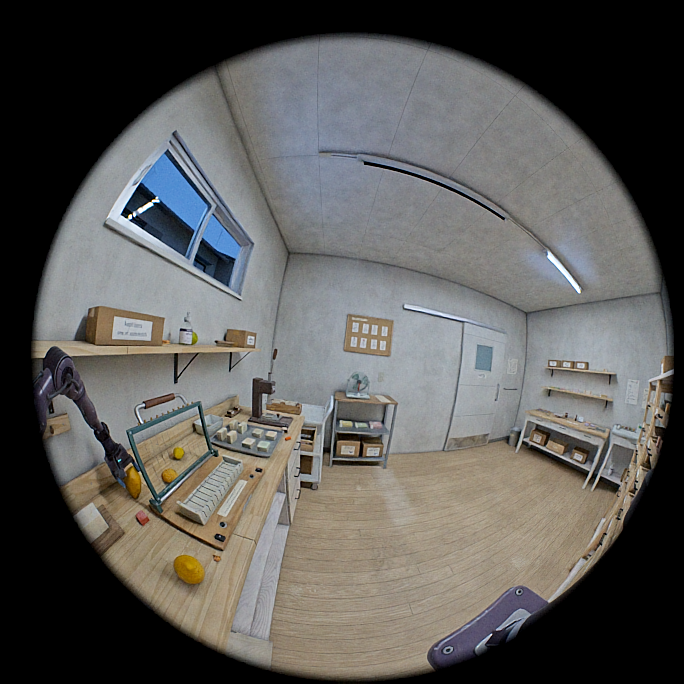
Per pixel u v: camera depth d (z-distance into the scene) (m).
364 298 2.335
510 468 1.712
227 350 0.855
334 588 0.497
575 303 1.411
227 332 1.085
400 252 1.980
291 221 1.512
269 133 0.462
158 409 0.503
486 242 1.318
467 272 2.053
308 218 1.474
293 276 2.230
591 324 1.132
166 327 0.549
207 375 0.935
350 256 2.255
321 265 2.262
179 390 0.668
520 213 0.749
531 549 0.385
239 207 0.842
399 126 0.440
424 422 2.482
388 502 1.426
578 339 1.432
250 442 0.794
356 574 0.625
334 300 2.297
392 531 1.044
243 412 1.225
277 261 1.876
